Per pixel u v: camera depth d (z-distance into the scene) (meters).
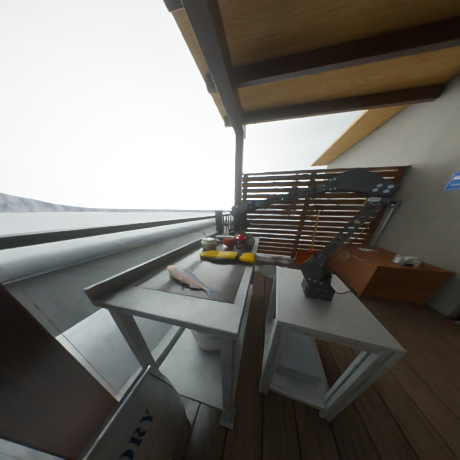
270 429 0.523
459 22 0.865
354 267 1.438
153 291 0.364
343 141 2.542
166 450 0.319
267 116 1.704
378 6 0.823
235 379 0.566
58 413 0.309
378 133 2.078
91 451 0.236
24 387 0.257
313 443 0.493
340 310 0.429
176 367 0.605
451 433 0.521
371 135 2.223
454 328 0.995
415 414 0.568
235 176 2.005
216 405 0.490
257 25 0.916
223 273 0.470
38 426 0.281
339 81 1.302
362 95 1.453
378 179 0.300
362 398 0.614
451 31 0.884
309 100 1.531
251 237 0.816
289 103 1.578
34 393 0.270
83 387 0.351
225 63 0.938
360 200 1.795
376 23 0.897
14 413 0.249
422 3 0.808
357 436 0.510
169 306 0.309
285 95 1.469
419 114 1.512
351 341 0.342
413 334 0.941
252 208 0.599
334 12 0.850
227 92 1.158
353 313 0.417
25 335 0.250
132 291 0.363
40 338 0.269
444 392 0.639
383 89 1.379
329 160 3.505
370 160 2.175
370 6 0.823
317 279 0.466
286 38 0.983
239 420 0.544
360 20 0.884
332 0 0.802
